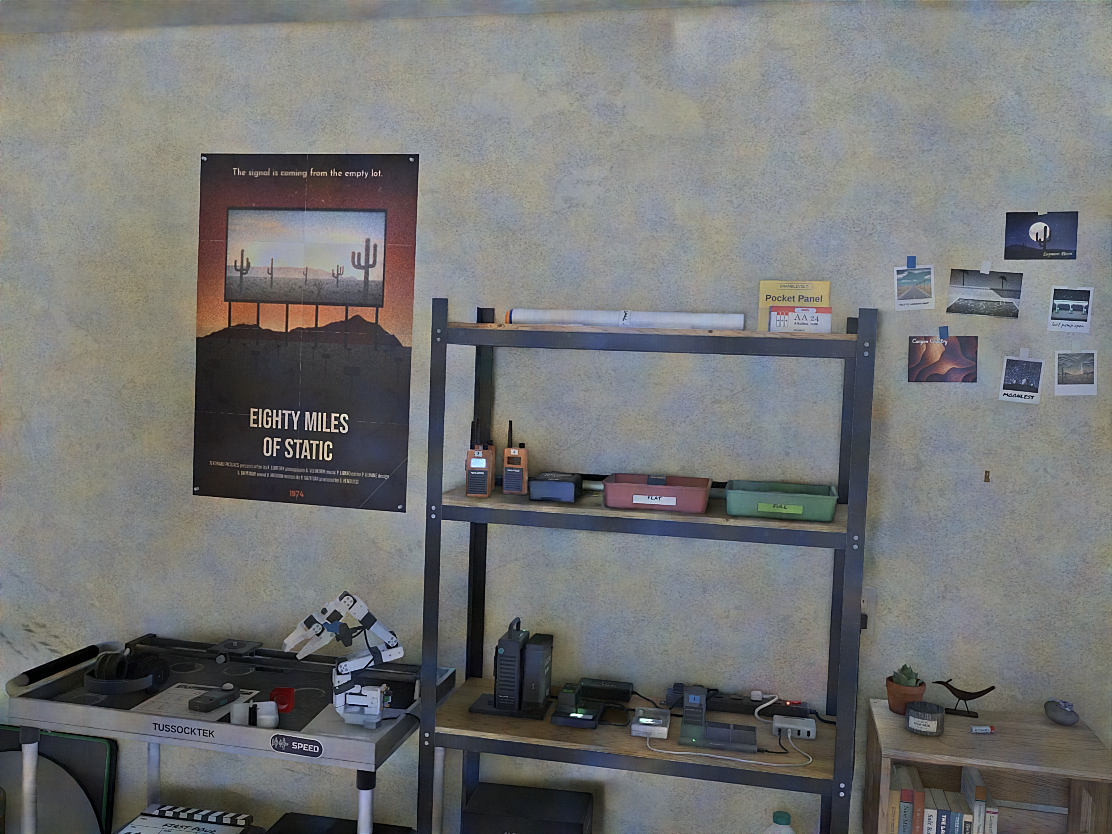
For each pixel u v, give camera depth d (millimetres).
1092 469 2236
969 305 2273
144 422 2743
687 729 2163
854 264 2323
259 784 2724
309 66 2587
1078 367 2231
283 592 2679
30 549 2842
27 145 2778
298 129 2602
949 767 2307
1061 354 2237
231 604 2715
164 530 2747
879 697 2361
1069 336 2232
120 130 2714
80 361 2777
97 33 2701
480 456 2204
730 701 2347
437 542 2175
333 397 2617
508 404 2519
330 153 2587
